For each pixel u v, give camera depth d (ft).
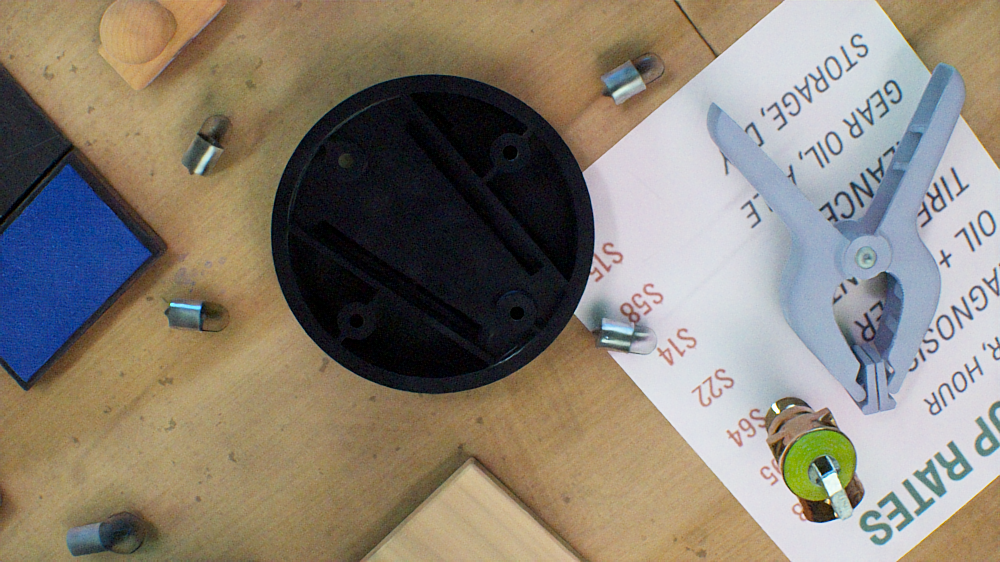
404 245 1.978
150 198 2.032
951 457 2.157
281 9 1.965
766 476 2.158
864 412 2.032
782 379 2.117
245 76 1.989
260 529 2.170
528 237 1.960
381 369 2.006
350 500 2.159
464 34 1.979
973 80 2.002
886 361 2.067
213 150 1.967
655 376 2.112
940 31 1.983
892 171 2.002
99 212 1.990
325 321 2.022
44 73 1.980
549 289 1.997
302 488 2.152
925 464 2.159
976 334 2.104
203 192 2.031
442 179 1.954
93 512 2.160
